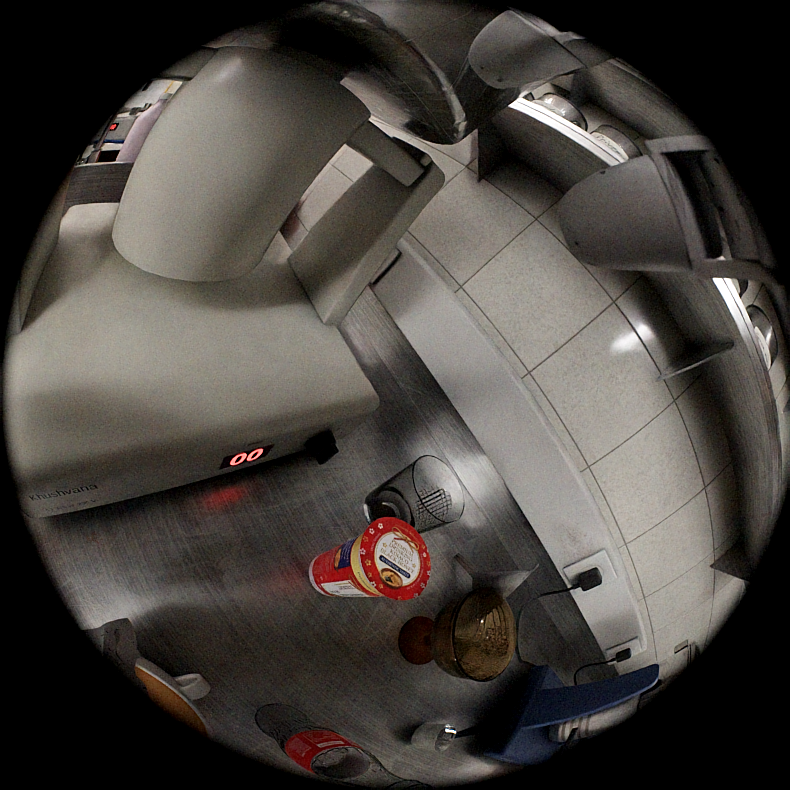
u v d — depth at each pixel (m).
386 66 0.067
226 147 0.091
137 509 0.149
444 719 0.160
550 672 0.244
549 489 0.392
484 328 0.498
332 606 0.224
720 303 0.142
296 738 0.053
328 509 0.302
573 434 0.428
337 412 0.269
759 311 0.107
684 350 0.294
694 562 0.249
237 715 0.069
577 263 0.389
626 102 0.152
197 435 0.155
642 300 0.332
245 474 0.257
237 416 0.186
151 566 0.129
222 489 0.228
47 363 0.066
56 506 0.058
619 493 0.379
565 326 0.419
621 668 0.286
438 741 0.116
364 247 0.289
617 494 0.382
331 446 0.272
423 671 0.214
